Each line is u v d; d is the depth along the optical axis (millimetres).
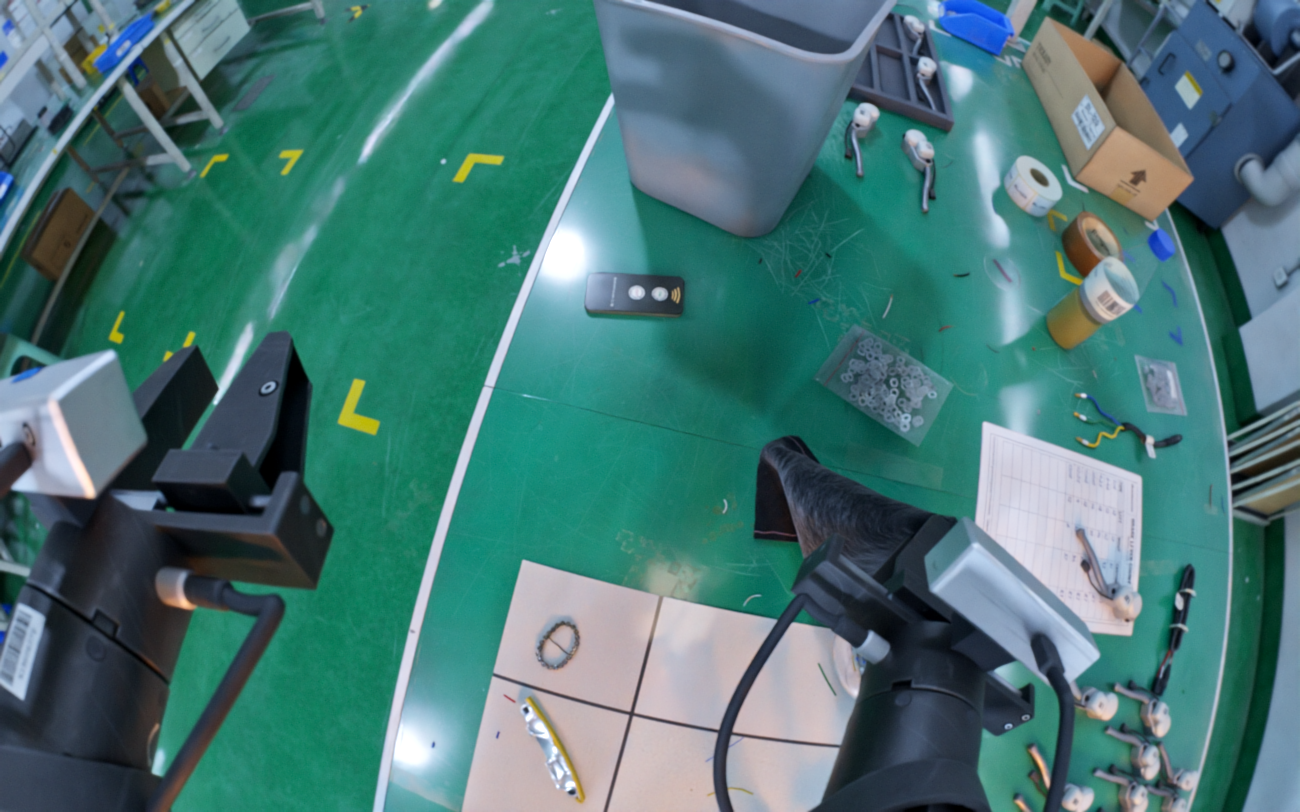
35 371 68
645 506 493
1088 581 459
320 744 1040
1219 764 869
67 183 1933
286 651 1123
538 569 470
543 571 469
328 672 1114
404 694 425
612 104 677
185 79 1443
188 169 1706
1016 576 154
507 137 1713
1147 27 1928
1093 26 1975
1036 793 377
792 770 406
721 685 436
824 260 589
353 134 1757
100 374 69
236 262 1549
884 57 745
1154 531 477
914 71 736
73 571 70
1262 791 582
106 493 89
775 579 471
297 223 1599
